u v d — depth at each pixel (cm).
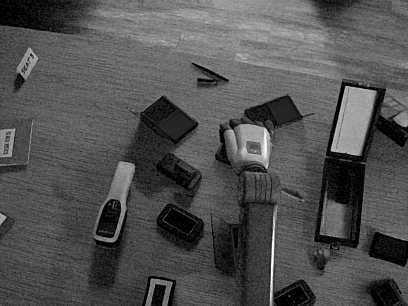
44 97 170.8
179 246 145.1
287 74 173.5
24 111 168.3
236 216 149.2
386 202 150.2
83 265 142.8
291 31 286.2
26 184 155.3
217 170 156.5
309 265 141.6
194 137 162.2
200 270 141.6
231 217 149.1
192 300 137.6
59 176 156.4
